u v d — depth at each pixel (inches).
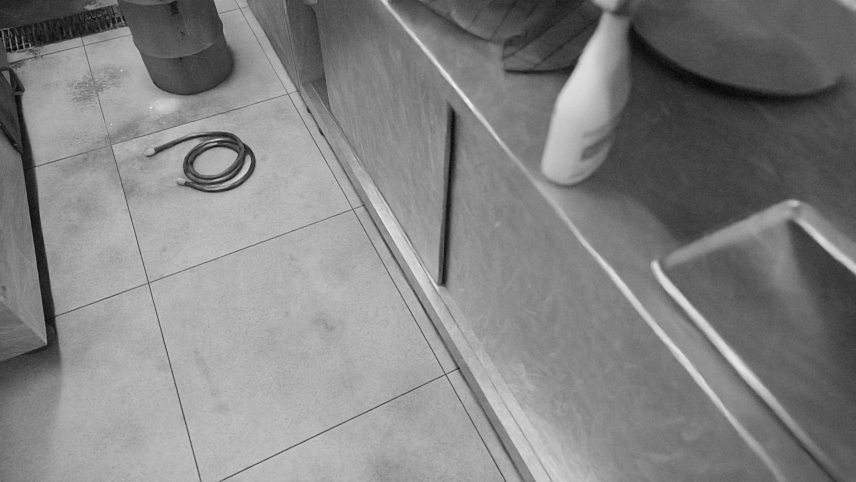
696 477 29.10
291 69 75.85
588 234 26.73
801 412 21.78
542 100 32.36
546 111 31.81
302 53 70.62
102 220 69.63
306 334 60.92
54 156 75.82
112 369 58.33
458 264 50.08
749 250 26.23
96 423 55.09
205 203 71.44
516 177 30.02
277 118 80.85
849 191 28.55
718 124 31.34
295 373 58.30
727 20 36.91
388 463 53.20
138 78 85.54
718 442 26.52
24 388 57.07
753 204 27.97
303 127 79.84
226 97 83.33
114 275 64.99
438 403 56.64
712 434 26.70
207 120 80.38
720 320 24.06
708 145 30.36
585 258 26.76
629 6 22.32
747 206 27.89
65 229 68.74
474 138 38.26
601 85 24.51
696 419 27.38
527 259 37.59
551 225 28.51
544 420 44.86
